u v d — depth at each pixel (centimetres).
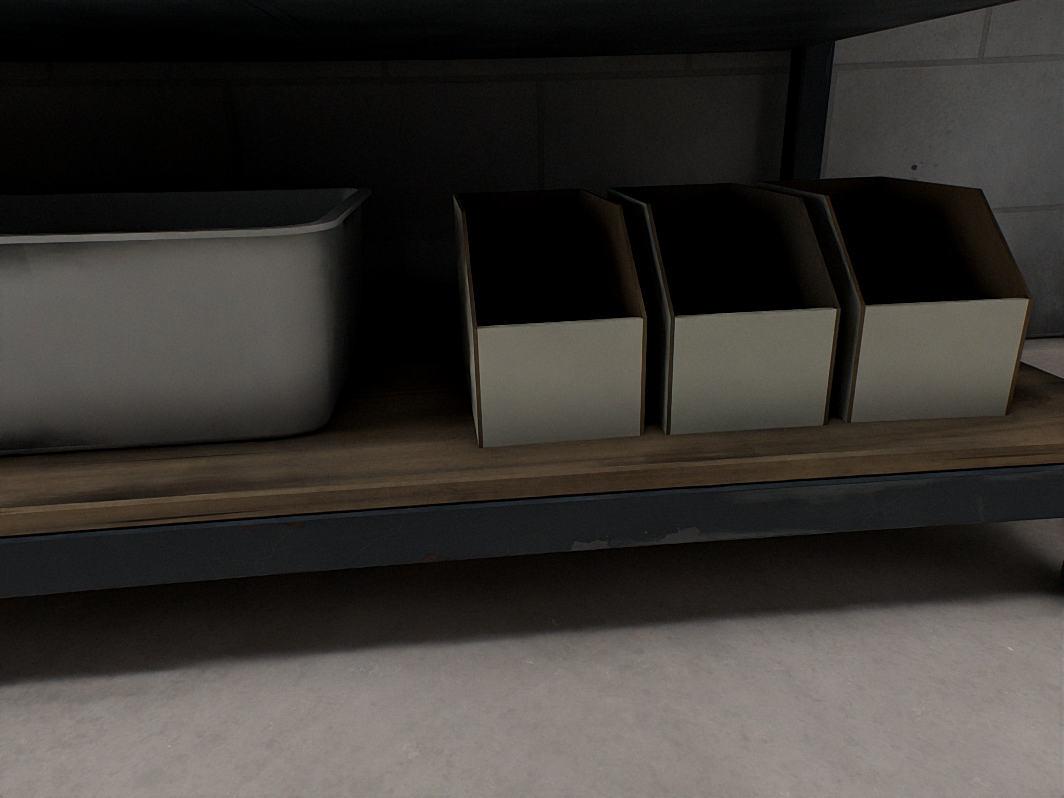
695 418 52.9
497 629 55.6
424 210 104.5
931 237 62.7
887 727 46.2
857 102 105.4
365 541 48.0
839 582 60.1
